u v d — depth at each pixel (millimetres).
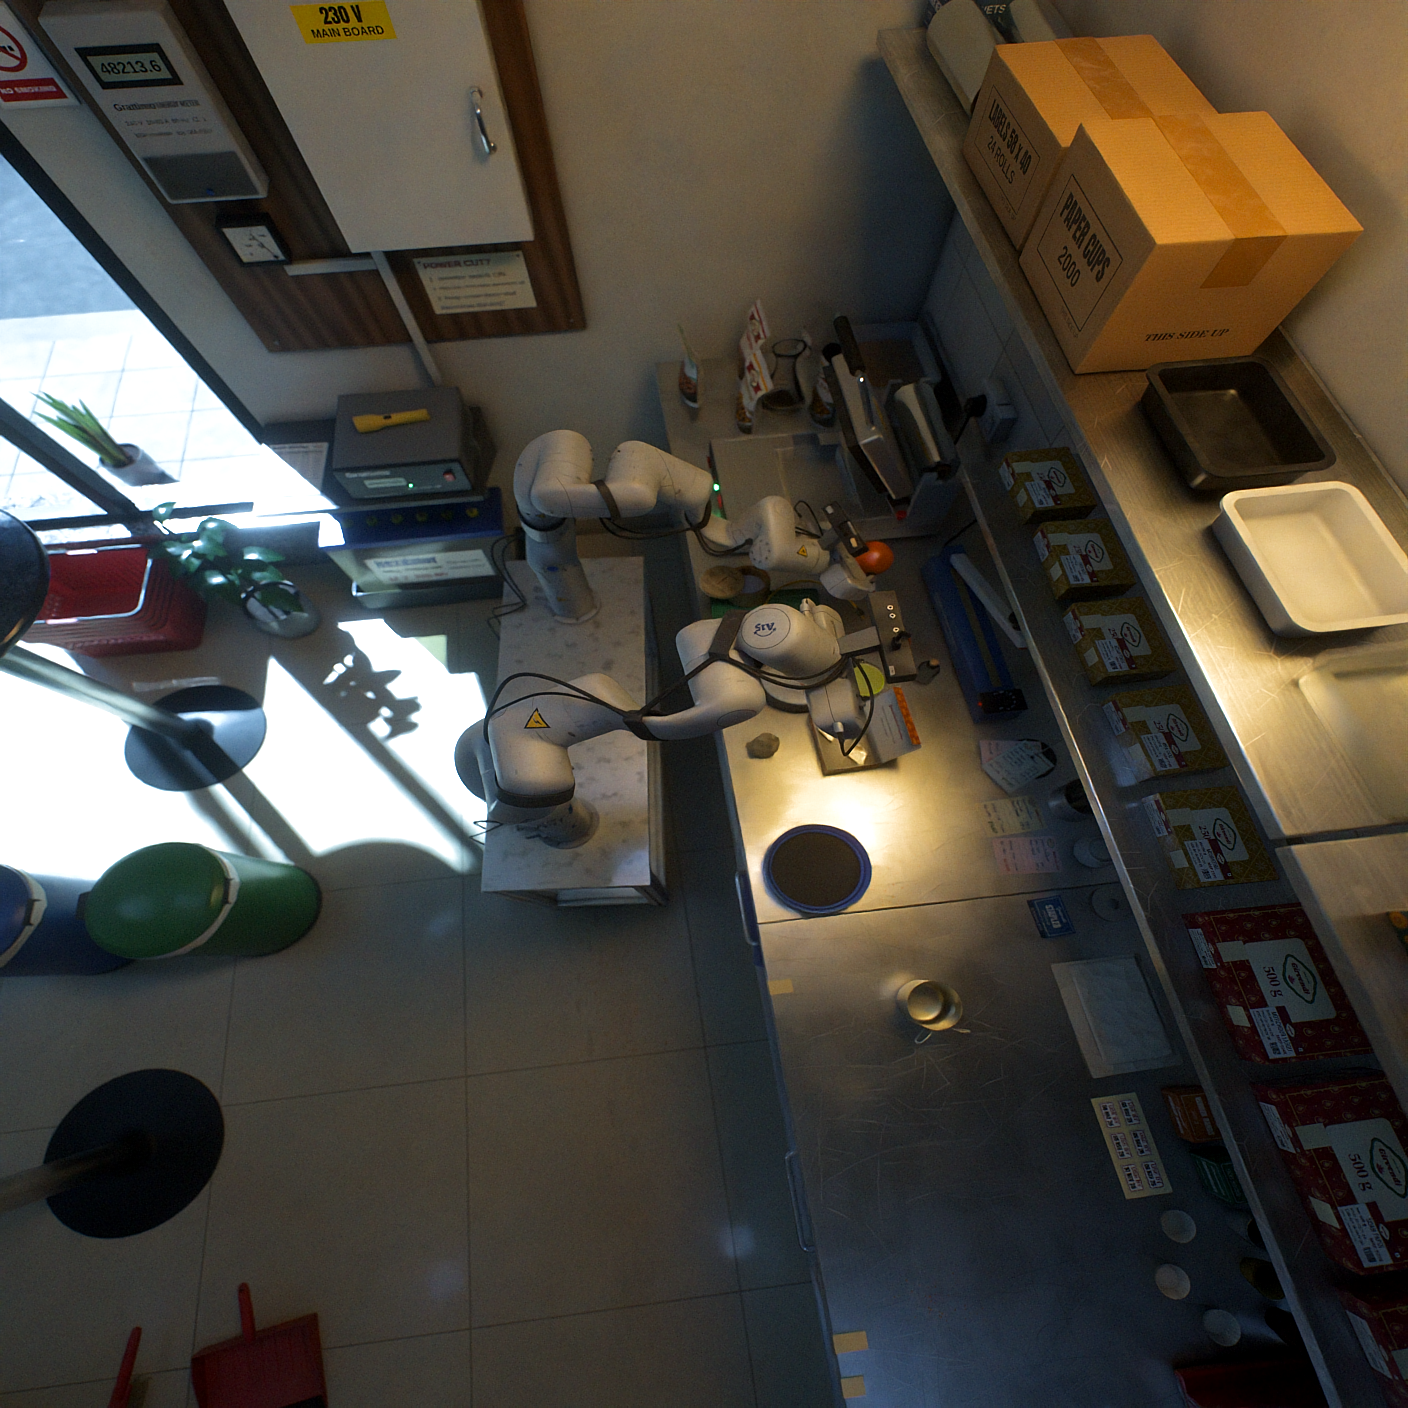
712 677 798
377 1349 1722
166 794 2303
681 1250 1802
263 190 1377
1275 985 867
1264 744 684
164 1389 1692
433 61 1178
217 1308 1755
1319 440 786
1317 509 786
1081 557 1135
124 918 1674
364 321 1737
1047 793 1412
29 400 3030
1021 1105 1187
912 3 1273
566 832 1425
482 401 2043
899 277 1806
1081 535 1154
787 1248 1804
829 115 1432
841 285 1809
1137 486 815
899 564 1641
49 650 2525
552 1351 1720
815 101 1405
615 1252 1801
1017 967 1277
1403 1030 580
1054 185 876
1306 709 699
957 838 1375
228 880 1742
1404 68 714
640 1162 1881
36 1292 1768
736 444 1664
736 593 1532
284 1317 1748
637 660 1711
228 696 2438
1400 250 742
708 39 1290
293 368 1865
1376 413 791
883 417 1506
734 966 2084
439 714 2420
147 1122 1903
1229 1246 1107
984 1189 1138
